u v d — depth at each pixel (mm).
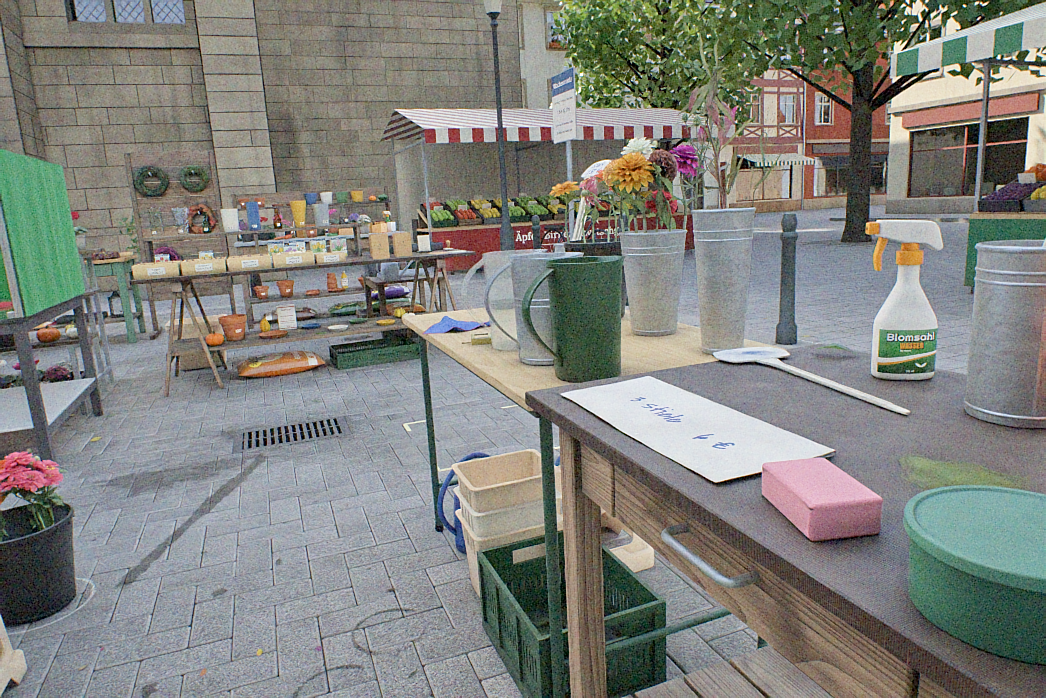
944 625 407
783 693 1123
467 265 10966
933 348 926
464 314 2131
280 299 6864
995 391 745
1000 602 376
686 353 1437
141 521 2477
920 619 422
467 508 1763
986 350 749
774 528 550
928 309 919
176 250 6658
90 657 1697
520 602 1762
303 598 1930
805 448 697
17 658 1621
